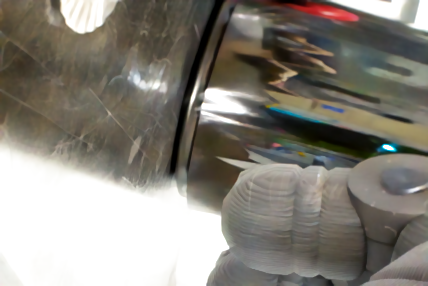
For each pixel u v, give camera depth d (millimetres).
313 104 378
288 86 379
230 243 120
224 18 391
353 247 114
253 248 118
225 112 384
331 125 378
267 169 121
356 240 114
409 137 375
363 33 388
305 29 385
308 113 379
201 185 406
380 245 113
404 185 113
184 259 535
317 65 379
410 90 376
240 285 130
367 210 112
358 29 389
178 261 538
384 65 380
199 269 534
